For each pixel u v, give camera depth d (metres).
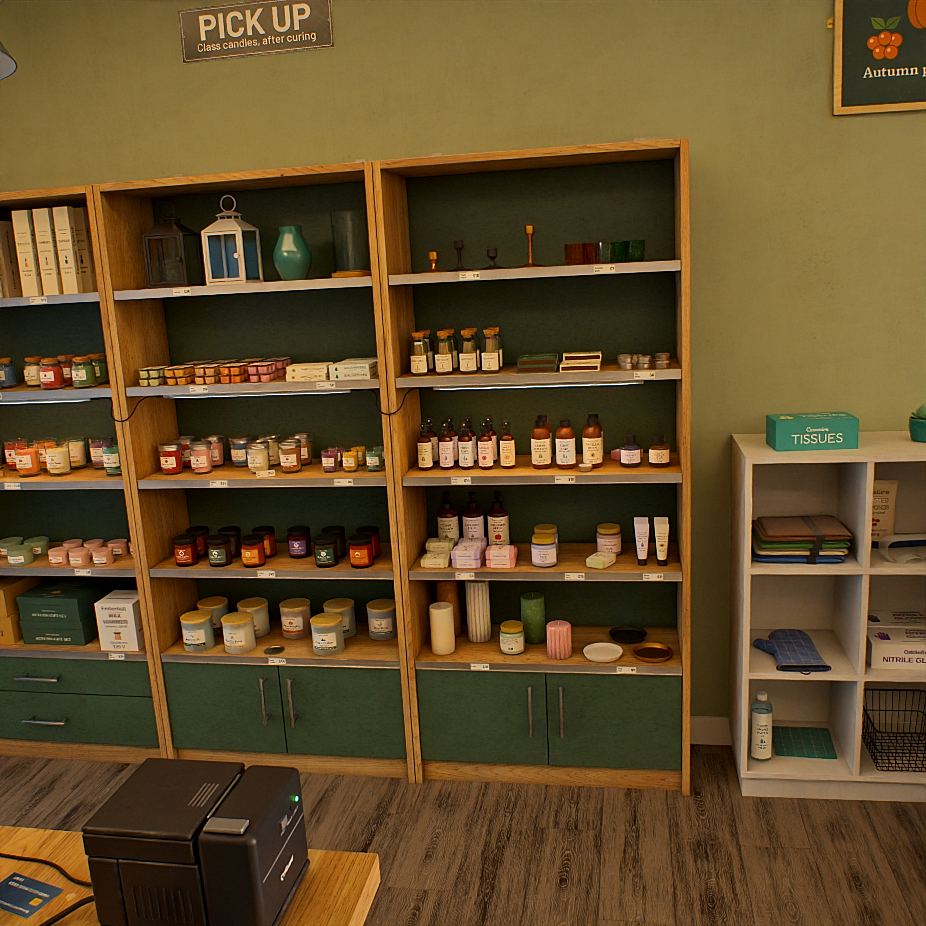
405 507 2.742
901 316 2.664
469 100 2.743
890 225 2.616
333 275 2.723
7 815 2.838
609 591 2.986
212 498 3.159
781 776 2.675
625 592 2.977
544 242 2.783
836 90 2.548
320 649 2.896
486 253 2.820
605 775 2.824
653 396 2.827
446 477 2.678
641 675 2.709
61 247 2.799
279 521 3.134
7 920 1.010
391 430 2.671
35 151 3.012
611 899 2.329
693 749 3.019
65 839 1.158
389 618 2.986
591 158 2.539
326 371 2.704
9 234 2.955
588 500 2.933
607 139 2.699
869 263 2.648
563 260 2.785
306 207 2.885
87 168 2.994
